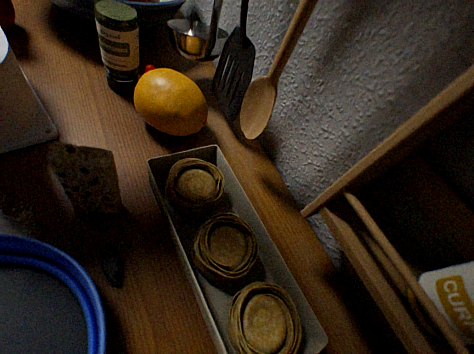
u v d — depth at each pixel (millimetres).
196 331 202
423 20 167
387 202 216
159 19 355
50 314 176
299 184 311
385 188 215
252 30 325
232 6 353
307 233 293
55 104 280
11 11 298
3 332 162
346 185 173
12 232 199
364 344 241
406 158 188
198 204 233
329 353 226
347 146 239
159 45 409
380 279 175
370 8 194
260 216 285
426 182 179
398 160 179
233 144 336
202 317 209
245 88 278
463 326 139
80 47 345
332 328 240
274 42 295
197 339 199
